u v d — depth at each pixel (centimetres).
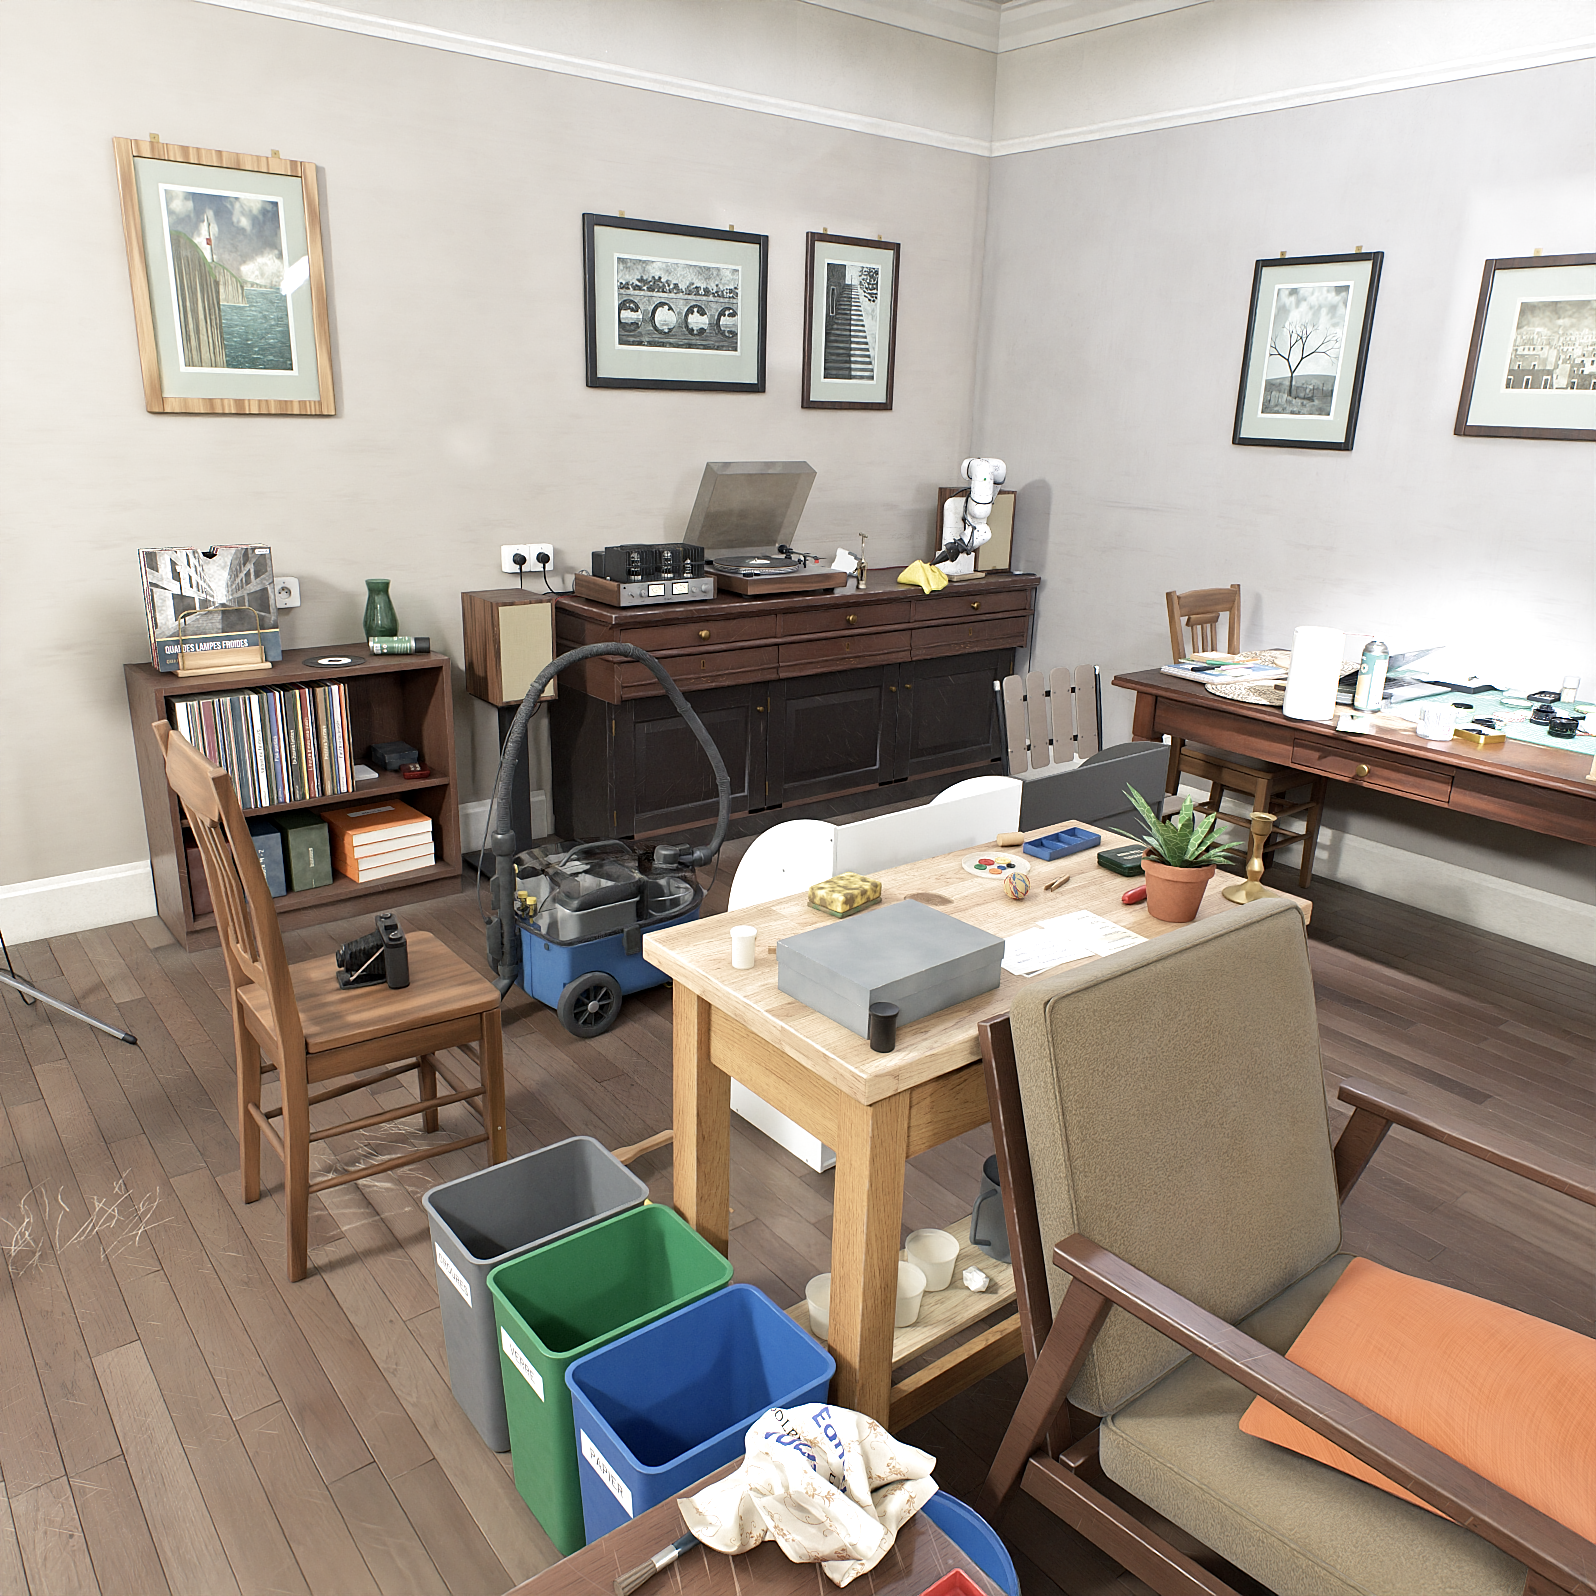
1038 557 508.6
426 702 385.8
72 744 347.8
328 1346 208.2
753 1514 84.3
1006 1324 190.5
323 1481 182.7
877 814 482.4
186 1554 170.7
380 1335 210.9
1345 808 422.9
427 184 366.7
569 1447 164.4
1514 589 369.5
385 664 359.8
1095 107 452.3
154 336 332.3
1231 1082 169.3
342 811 391.9
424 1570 169.4
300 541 371.0
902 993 157.6
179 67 322.1
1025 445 504.0
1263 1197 173.1
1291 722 331.9
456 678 412.6
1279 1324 169.2
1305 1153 180.0
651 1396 166.1
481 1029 231.0
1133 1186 156.2
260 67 333.1
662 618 396.7
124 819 361.2
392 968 230.0
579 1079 291.0
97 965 339.6
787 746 454.5
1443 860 399.8
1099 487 479.2
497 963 331.5
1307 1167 180.0
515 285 390.5
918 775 499.8
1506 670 375.1
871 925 172.1
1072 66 456.9
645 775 418.9
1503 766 292.0
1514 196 352.0
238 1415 193.7
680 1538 83.9
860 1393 166.3
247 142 335.8
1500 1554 130.4
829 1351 169.2
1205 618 414.7
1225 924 173.1
